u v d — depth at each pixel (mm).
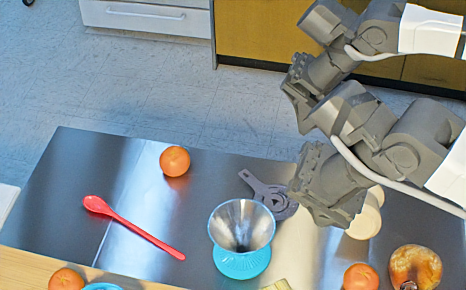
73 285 932
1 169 2421
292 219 1128
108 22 2970
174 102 2682
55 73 2839
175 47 2955
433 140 577
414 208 1140
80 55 2930
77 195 1171
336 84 960
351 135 643
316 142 754
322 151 747
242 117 2611
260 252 1051
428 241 1087
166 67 2850
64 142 1271
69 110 2658
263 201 1158
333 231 1108
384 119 642
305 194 718
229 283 1036
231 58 2816
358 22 867
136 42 2990
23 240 1097
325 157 745
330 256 1071
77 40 3017
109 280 992
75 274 949
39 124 2600
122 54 2926
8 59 2929
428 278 981
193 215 1137
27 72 2852
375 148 628
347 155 639
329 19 880
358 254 1072
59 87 2768
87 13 2953
